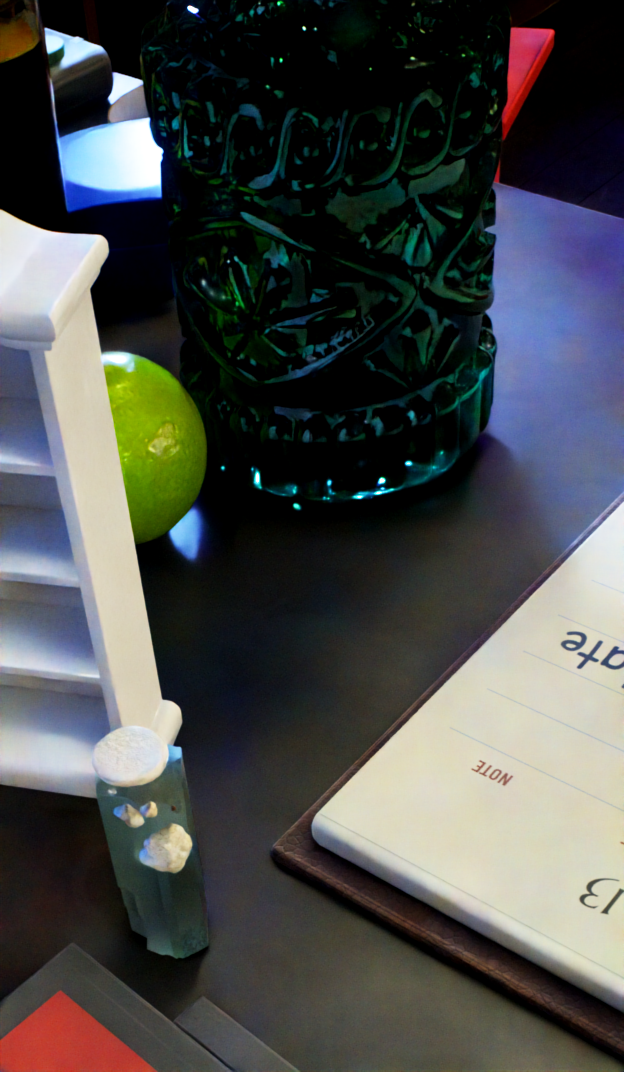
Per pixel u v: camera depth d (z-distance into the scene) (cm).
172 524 44.8
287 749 39.9
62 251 30.0
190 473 43.5
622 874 34.1
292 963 35.2
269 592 44.3
